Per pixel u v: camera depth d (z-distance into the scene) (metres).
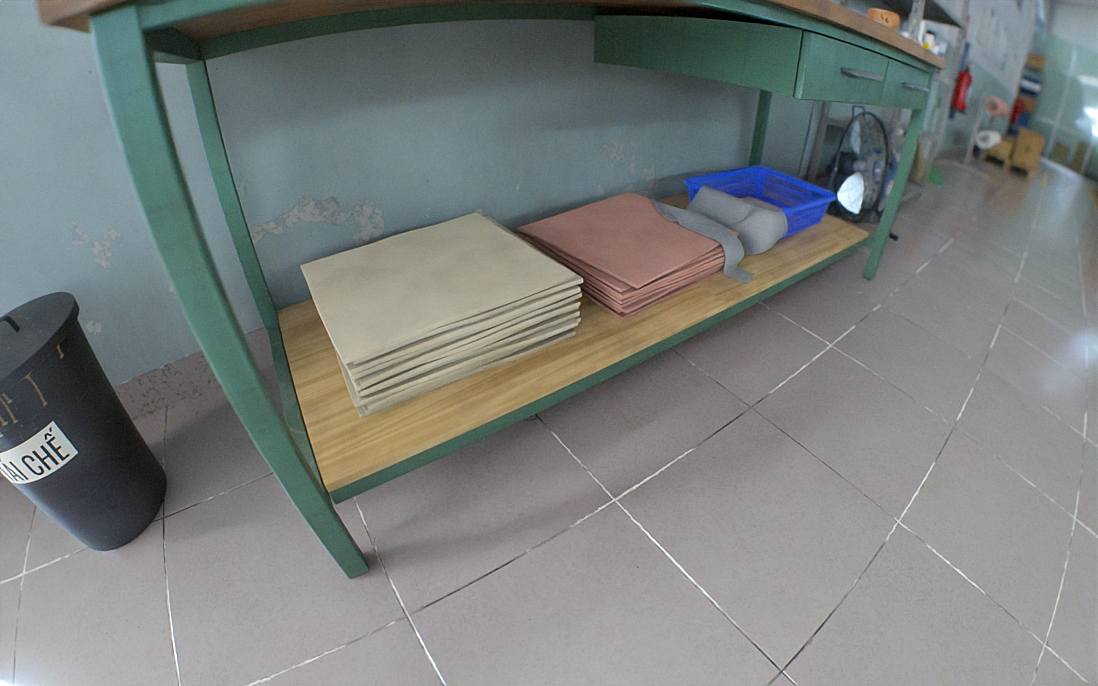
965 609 0.569
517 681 0.574
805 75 0.688
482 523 0.797
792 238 1.374
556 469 0.896
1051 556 0.598
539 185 1.357
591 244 1.110
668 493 0.845
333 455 0.694
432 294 0.824
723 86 1.556
